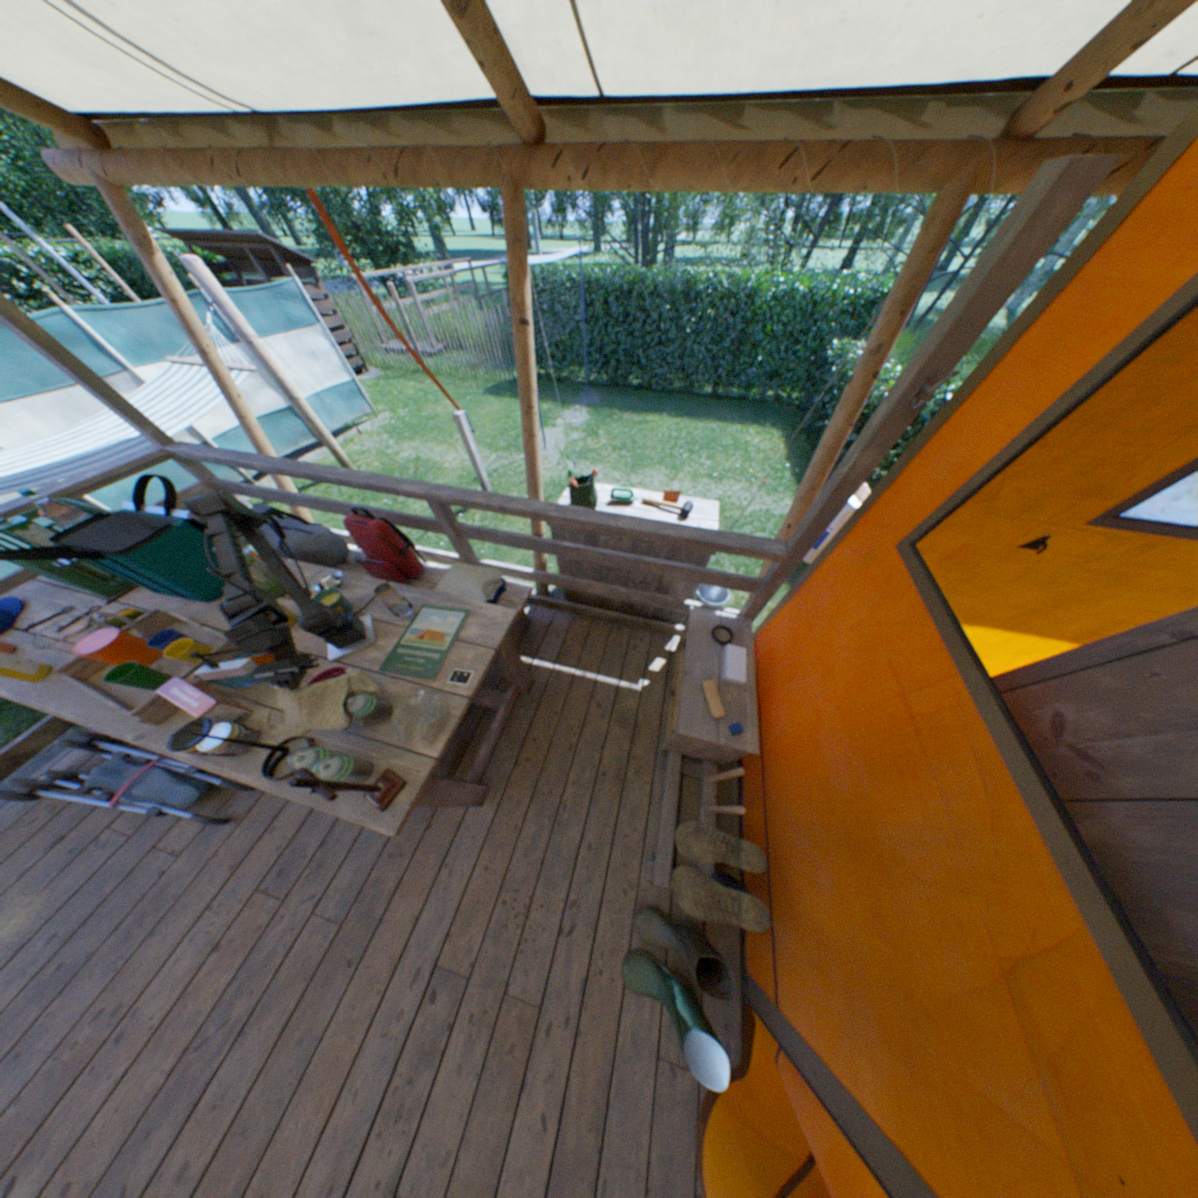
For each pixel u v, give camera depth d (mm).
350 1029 1019
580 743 1583
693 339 4087
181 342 2450
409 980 1086
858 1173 566
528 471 1615
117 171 1267
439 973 1097
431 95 952
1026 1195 377
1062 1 605
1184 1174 289
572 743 1582
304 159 1111
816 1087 702
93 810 1383
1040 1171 370
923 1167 482
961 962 487
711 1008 1057
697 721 1182
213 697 860
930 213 889
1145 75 710
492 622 1148
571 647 1935
